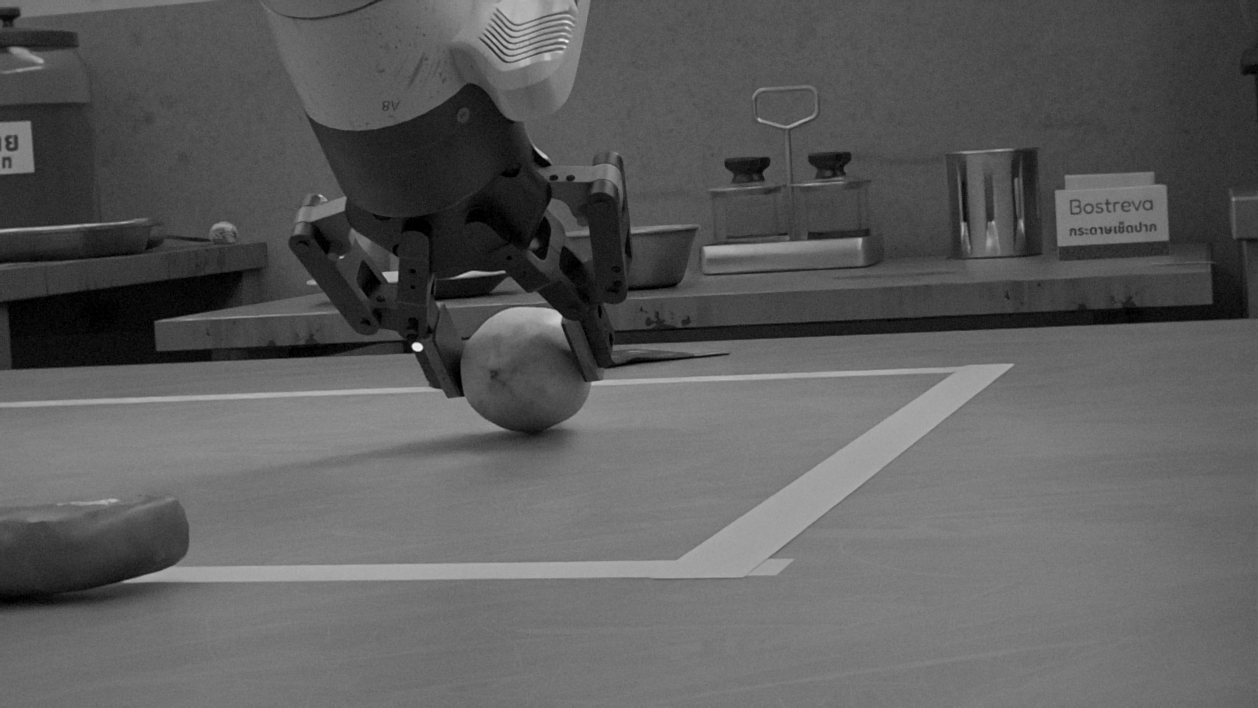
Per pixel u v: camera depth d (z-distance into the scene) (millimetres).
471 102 866
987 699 455
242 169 2947
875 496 743
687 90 2803
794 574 609
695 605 574
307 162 2926
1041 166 2710
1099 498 709
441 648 539
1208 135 2663
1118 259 2363
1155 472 758
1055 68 2698
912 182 2747
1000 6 2708
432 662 524
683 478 816
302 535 734
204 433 1080
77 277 2438
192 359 2983
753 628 541
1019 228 2553
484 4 861
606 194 902
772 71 2777
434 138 863
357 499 813
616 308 2193
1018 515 686
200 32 2947
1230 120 2656
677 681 489
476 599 601
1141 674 468
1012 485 749
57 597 643
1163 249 2379
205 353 2978
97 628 592
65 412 1239
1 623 607
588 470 855
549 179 911
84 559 627
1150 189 2377
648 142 2820
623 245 926
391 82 843
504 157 889
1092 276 2087
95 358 3015
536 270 928
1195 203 2672
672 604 577
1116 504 695
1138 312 2153
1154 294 2075
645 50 2812
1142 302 2078
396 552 688
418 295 944
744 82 2786
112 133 2986
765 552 645
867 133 2756
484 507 773
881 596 571
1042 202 2713
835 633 529
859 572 606
